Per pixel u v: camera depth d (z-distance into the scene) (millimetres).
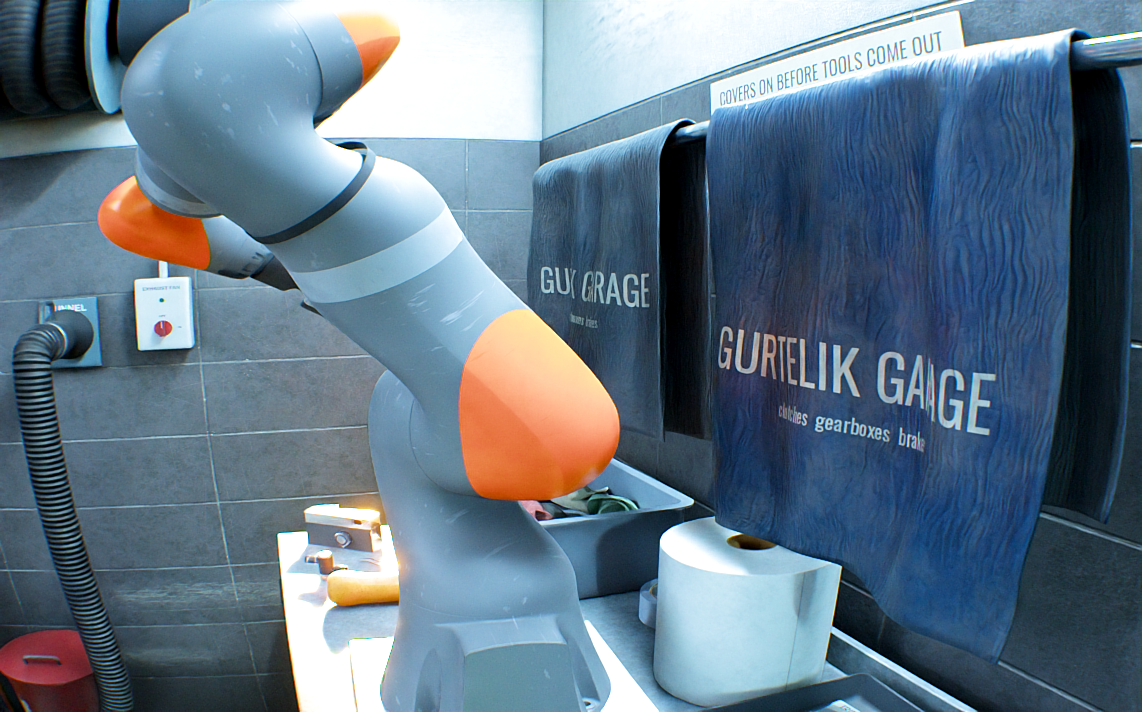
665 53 1259
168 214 779
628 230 1015
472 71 1775
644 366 1018
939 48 695
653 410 996
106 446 1638
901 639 825
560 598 738
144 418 1661
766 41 992
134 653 1726
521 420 631
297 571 1155
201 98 443
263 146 482
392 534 748
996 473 496
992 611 489
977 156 480
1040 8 562
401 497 735
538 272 1300
